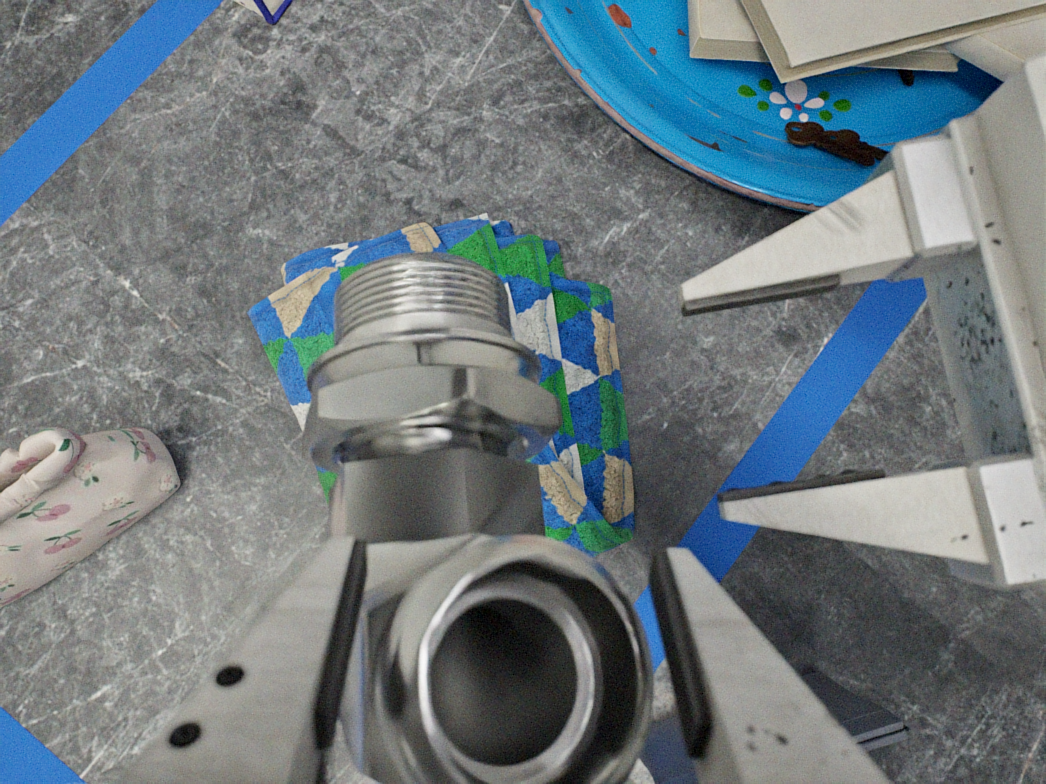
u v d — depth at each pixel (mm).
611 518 385
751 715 96
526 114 443
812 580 406
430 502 149
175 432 408
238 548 400
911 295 432
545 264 406
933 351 428
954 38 384
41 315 416
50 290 418
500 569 118
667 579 120
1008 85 142
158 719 386
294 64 444
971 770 393
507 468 161
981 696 399
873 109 447
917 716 396
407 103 442
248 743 87
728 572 405
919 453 418
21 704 385
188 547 399
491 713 150
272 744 88
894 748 394
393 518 149
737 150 418
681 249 433
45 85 437
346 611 110
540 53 449
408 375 153
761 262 159
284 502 404
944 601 406
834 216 157
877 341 427
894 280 169
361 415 151
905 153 154
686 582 118
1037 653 403
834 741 93
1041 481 143
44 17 444
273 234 427
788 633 401
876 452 418
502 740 140
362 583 120
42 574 368
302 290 397
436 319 165
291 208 430
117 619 393
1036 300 144
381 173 435
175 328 417
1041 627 405
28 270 420
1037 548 141
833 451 417
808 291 162
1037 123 135
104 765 381
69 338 415
